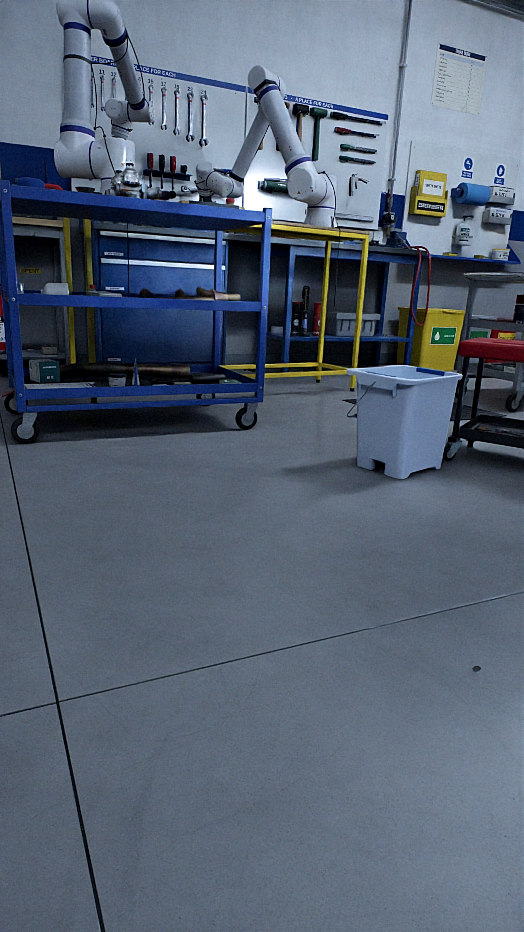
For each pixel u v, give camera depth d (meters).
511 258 5.231
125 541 1.419
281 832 0.683
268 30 3.930
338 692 0.924
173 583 1.233
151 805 0.710
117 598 1.165
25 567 1.270
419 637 1.083
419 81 4.485
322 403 3.241
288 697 0.908
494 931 0.587
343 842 0.674
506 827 0.703
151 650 1.007
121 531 1.475
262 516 1.614
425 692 0.934
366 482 1.943
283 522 1.580
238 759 0.785
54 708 0.861
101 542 1.408
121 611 1.120
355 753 0.804
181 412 2.848
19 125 3.501
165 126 3.805
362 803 0.727
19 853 0.643
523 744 0.835
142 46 3.651
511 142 4.991
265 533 1.504
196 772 0.761
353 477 1.988
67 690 0.899
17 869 0.626
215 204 2.282
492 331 5.090
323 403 3.242
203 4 3.725
